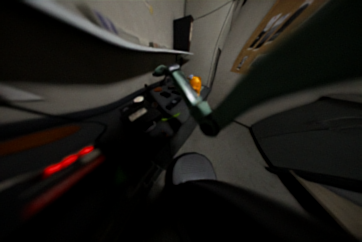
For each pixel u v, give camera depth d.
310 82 0.109
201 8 0.705
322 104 0.973
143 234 0.629
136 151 0.331
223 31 0.701
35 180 0.240
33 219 0.206
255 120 1.380
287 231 0.113
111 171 0.272
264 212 0.138
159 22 0.599
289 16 0.856
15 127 0.387
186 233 0.512
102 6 0.407
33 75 0.362
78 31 0.378
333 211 0.743
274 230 0.105
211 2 0.668
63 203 0.226
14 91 0.357
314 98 1.017
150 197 0.702
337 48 0.097
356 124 0.816
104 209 0.228
